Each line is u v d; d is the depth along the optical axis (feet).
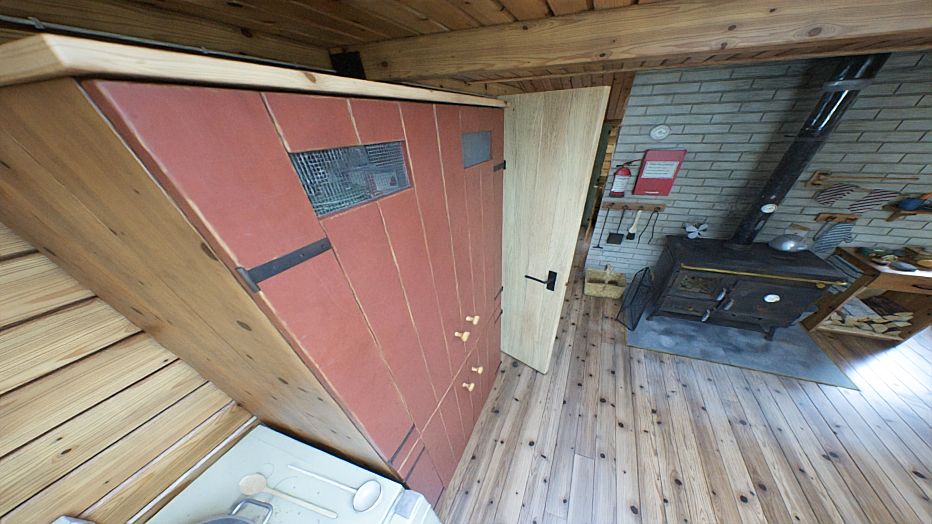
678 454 4.718
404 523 2.203
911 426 5.016
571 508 4.107
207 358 2.005
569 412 5.445
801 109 5.698
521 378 6.194
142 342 2.176
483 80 5.702
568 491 4.295
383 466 2.475
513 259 4.907
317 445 2.976
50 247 1.513
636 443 4.894
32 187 1.075
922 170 5.689
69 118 0.716
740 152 6.451
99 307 1.937
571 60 2.433
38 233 1.423
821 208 6.601
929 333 7.054
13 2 1.445
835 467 4.480
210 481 2.496
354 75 3.091
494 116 2.690
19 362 1.694
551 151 3.441
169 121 0.718
